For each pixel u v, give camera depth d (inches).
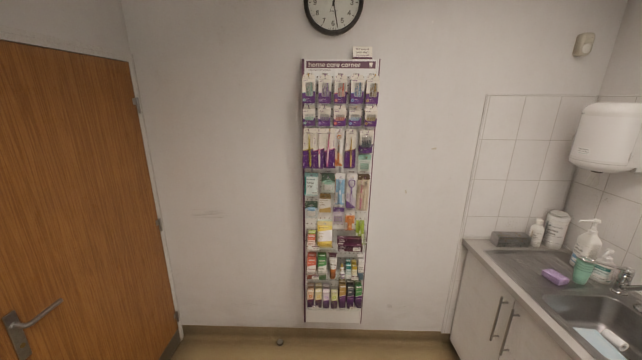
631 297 49.55
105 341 52.41
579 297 50.12
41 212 40.06
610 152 49.34
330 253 68.14
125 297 57.64
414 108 60.91
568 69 57.73
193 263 74.84
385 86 59.64
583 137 52.42
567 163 63.57
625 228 53.37
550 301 50.45
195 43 57.92
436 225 69.57
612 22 54.90
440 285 75.10
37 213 39.50
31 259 38.76
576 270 53.05
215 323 81.10
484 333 62.15
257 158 65.31
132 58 58.69
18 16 37.06
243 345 79.93
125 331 57.78
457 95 59.86
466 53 57.26
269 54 58.23
